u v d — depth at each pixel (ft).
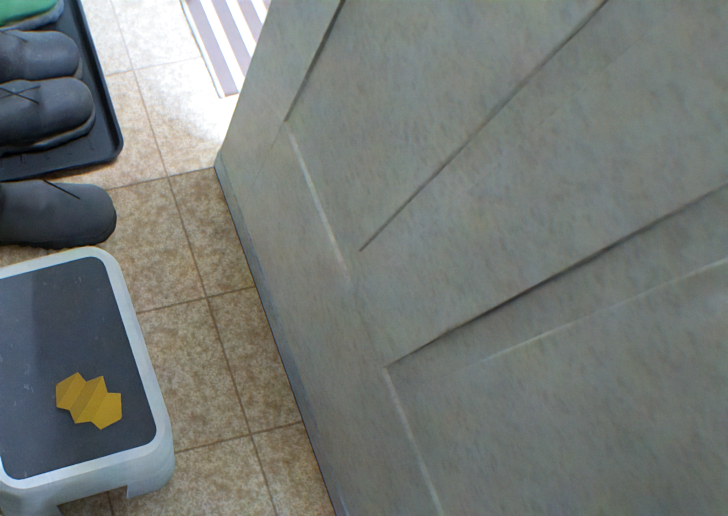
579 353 1.264
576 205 1.184
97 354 2.153
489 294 1.468
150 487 2.596
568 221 1.209
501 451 1.565
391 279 1.857
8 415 2.091
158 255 3.061
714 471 1.050
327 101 1.990
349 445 2.405
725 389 1.002
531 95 1.245
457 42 1.392
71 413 2.052
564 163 1.188
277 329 2.827
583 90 1.115
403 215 1.753
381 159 1.777
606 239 1.139
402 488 2.081
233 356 2.909
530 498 1.502
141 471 2.197
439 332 1.689
